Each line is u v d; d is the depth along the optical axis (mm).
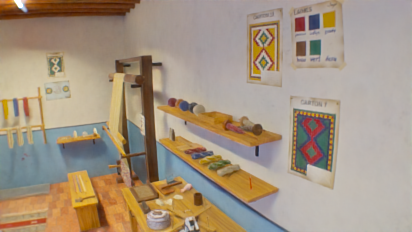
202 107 1897
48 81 3826
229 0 1646
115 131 3205
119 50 4348
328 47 1060
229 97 1778
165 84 2794
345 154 1038
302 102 1230
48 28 3695
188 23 2187
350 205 1021
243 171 1690
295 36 1216
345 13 958
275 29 1328
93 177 4405
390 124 847
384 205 875
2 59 3396
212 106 1987
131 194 2298
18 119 3651
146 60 2694
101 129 4387
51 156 3998
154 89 3132
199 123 1707
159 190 2353
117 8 3749
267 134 1395
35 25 3581
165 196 2272
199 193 2151
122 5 3502
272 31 1349
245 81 1608
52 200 3507
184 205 2117
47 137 3930
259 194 1371
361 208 971
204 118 1723
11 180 3677
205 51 1990
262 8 1391
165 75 2769
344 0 950
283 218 1411
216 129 1533
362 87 940
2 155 3567
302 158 1259
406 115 787
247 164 1675
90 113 4253
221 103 1874
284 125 1355
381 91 869
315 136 1177
